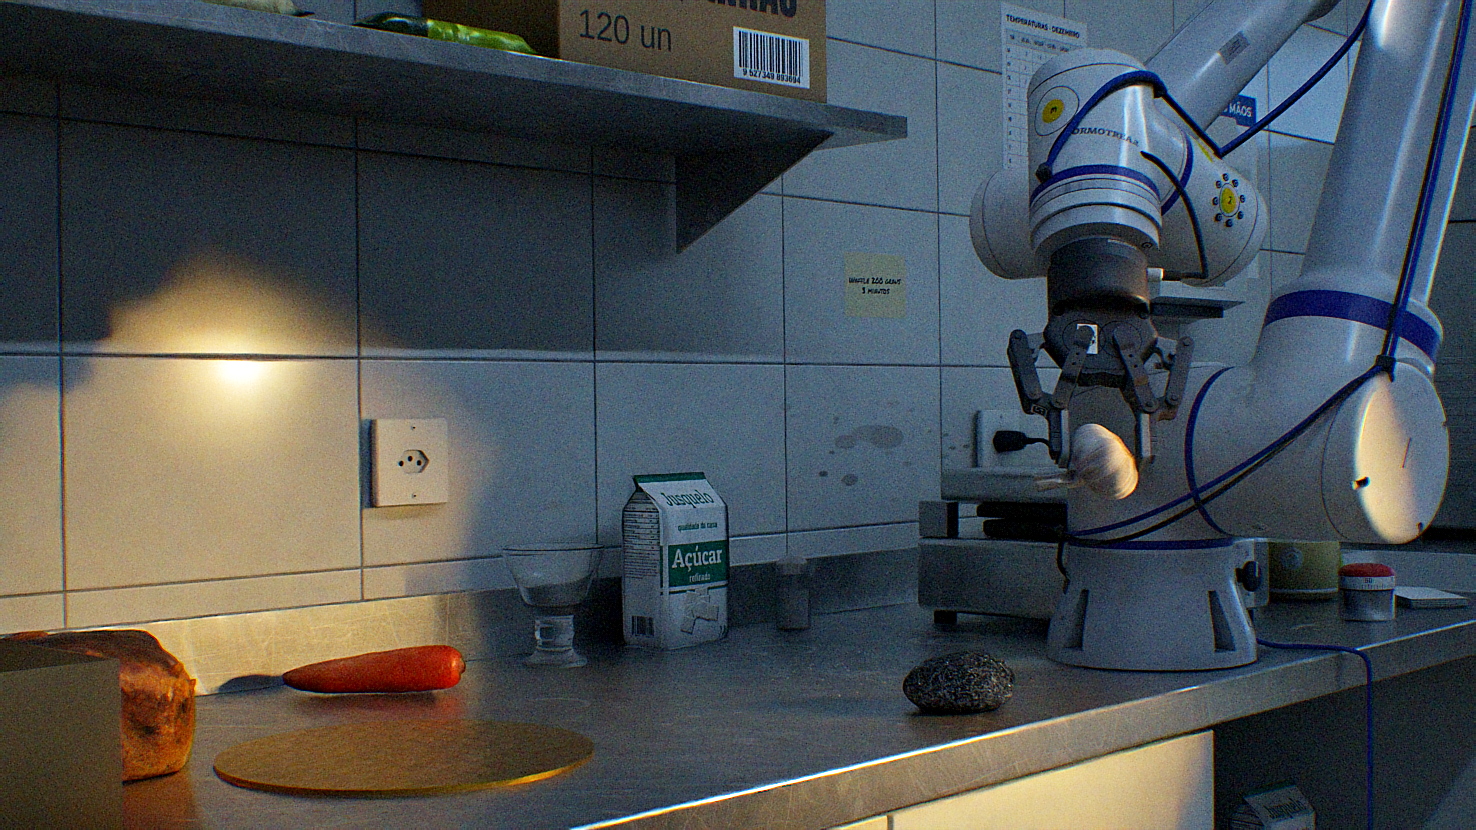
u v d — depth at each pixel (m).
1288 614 2.118
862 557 2.249
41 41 1.353
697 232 2.015
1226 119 2.755
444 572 1.818
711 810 1.165
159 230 1.598
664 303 2.036
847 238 2.260
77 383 1.543
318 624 1.692
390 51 1.447
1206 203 1.458
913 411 2.351
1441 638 1.969
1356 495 1.522
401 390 1.782
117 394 1.569
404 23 1.508
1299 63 3.114
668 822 1.138
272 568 1.678
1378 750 2.395
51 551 1.525
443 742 1.346
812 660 1.793
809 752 1.311
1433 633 1.954
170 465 1.605
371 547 1.756
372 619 1.735
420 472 1.779
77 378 1.543
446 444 1.800
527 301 1.896
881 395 2.305
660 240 2.032
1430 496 1.588
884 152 2.312
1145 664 1.680
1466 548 3.020
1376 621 2.031
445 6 1.742
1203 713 1.604
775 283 2.166
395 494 1.756
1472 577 2.893
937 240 2.389
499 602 1.845
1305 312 1.608
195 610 1.621
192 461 1.620
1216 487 1.628
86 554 1.548
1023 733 1.409
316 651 1.690
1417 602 2.159
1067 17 2.609
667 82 1.665
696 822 1.156
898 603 2.300
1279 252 3.056
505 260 1.876
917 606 2.268
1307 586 2.230
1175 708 1.570
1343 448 1.522
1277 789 2.242
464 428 1.837
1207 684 1.611
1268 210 3.030
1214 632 1.718
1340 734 2.433
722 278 2.102
